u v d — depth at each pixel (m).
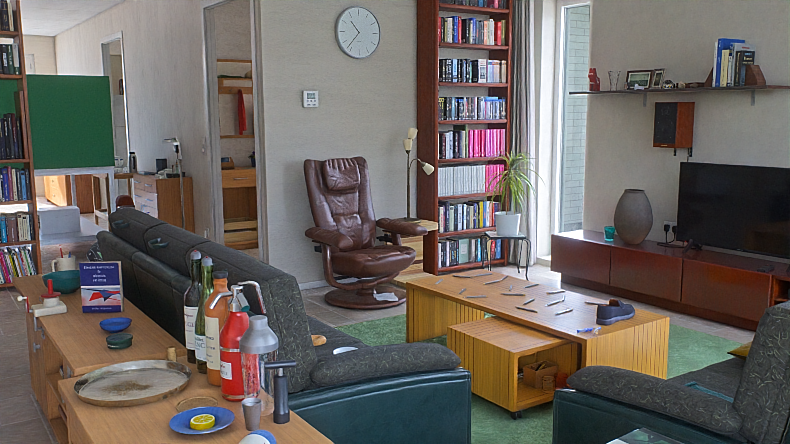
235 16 7.426
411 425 2.432
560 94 6.478
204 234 6.628
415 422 2.440
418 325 4.407
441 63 5.945
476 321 3.663
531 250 6.469
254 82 5.452
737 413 1.903
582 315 3.615
